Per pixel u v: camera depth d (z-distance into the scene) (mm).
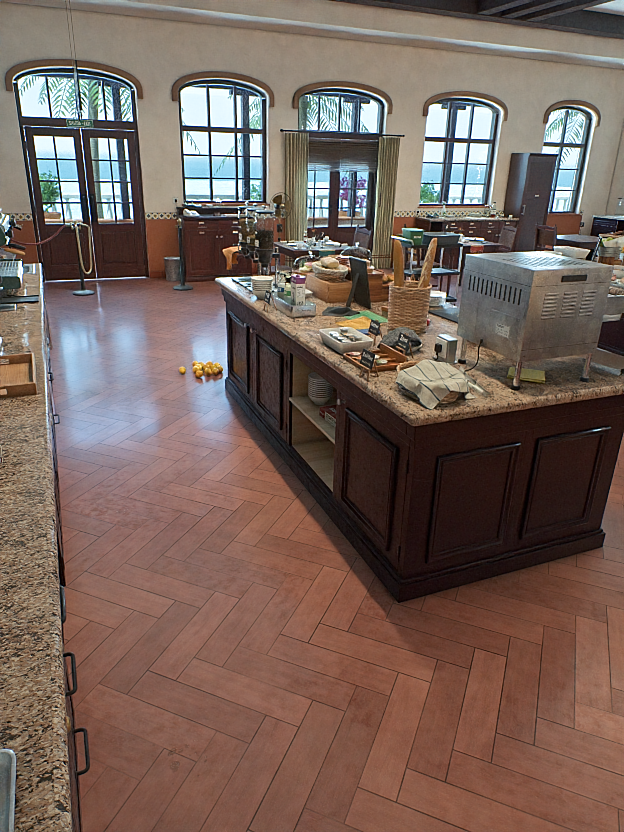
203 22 8650
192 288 8971
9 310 3629
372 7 8719
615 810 1838
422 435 2377
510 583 2826
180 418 4519
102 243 9353
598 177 12405
